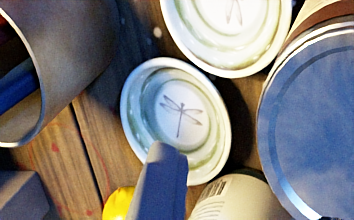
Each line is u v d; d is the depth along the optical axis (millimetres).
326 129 260
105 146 473
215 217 387
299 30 260
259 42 370
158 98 422
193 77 398
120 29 414
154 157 146
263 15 363
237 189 410
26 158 511
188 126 425
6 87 349
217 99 387
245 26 372
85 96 455
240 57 377
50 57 331
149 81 414
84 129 472
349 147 260
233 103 413
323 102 254
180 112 421
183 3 374
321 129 261
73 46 353
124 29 413
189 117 420
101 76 440
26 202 500
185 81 406
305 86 253
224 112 390
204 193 429
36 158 507
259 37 370
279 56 260
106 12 389
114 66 432
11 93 348
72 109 470
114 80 438
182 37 377
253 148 426
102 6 385
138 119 431
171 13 371
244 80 401
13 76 364
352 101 249
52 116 355
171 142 437
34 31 322
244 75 372
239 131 422
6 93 345
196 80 399
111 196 458
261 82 397
